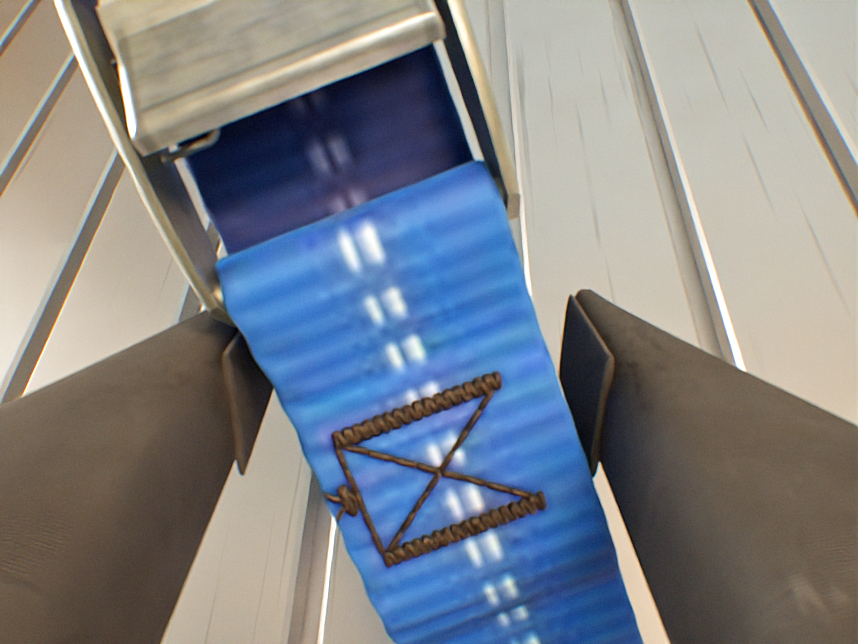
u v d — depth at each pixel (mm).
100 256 262
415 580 95
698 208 226
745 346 192
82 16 73
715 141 244
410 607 96
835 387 180
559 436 92
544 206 238
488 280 85
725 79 264
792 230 214
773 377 184
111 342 234
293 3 69
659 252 217
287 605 170
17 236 279
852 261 203
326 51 65
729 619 55
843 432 68
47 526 55
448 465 92
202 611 172
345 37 66
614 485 87
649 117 276
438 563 95
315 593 182
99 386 75
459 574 95
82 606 52
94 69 71
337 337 85
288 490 188
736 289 204
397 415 89
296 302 82
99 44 75
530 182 247
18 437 65
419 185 82
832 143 244
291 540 179
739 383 78
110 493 61
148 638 63
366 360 87
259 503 187
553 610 103
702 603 59
